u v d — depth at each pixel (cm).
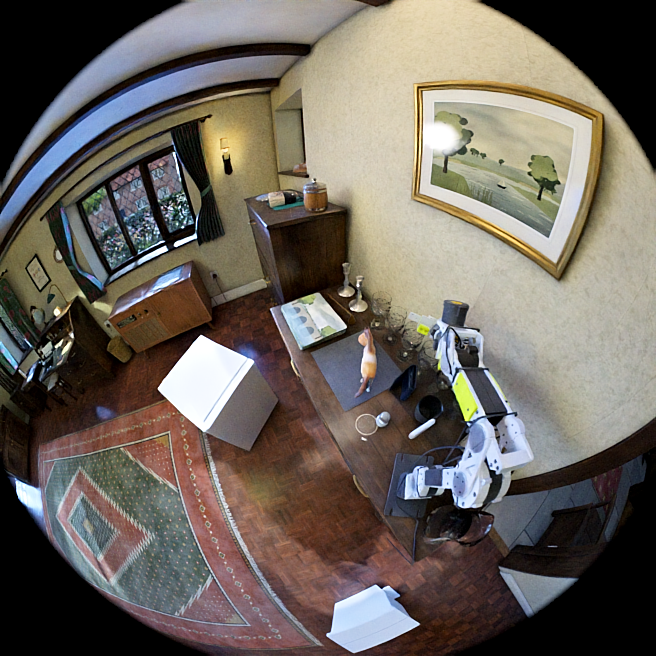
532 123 11.7
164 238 165.1
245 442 113.3
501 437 21.2
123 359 164.2
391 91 34.5
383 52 22.4
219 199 155.3
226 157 122.2
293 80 65.6
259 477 107.5
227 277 216.3
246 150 133.9
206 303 185.6
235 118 105.3
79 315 109.3
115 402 131.1
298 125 127.9
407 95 31.9
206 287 209.7
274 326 203.6
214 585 37.3
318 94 60.1
